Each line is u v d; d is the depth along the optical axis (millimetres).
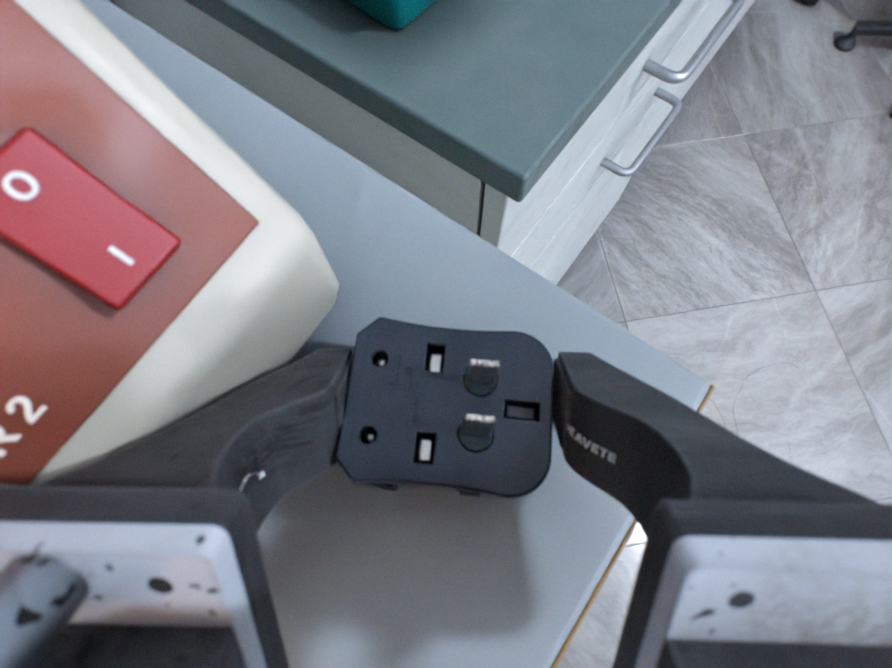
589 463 109
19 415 81
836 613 55
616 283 1125
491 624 128
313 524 136
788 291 1115
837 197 1197
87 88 80
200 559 54
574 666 875
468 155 284
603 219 1081
